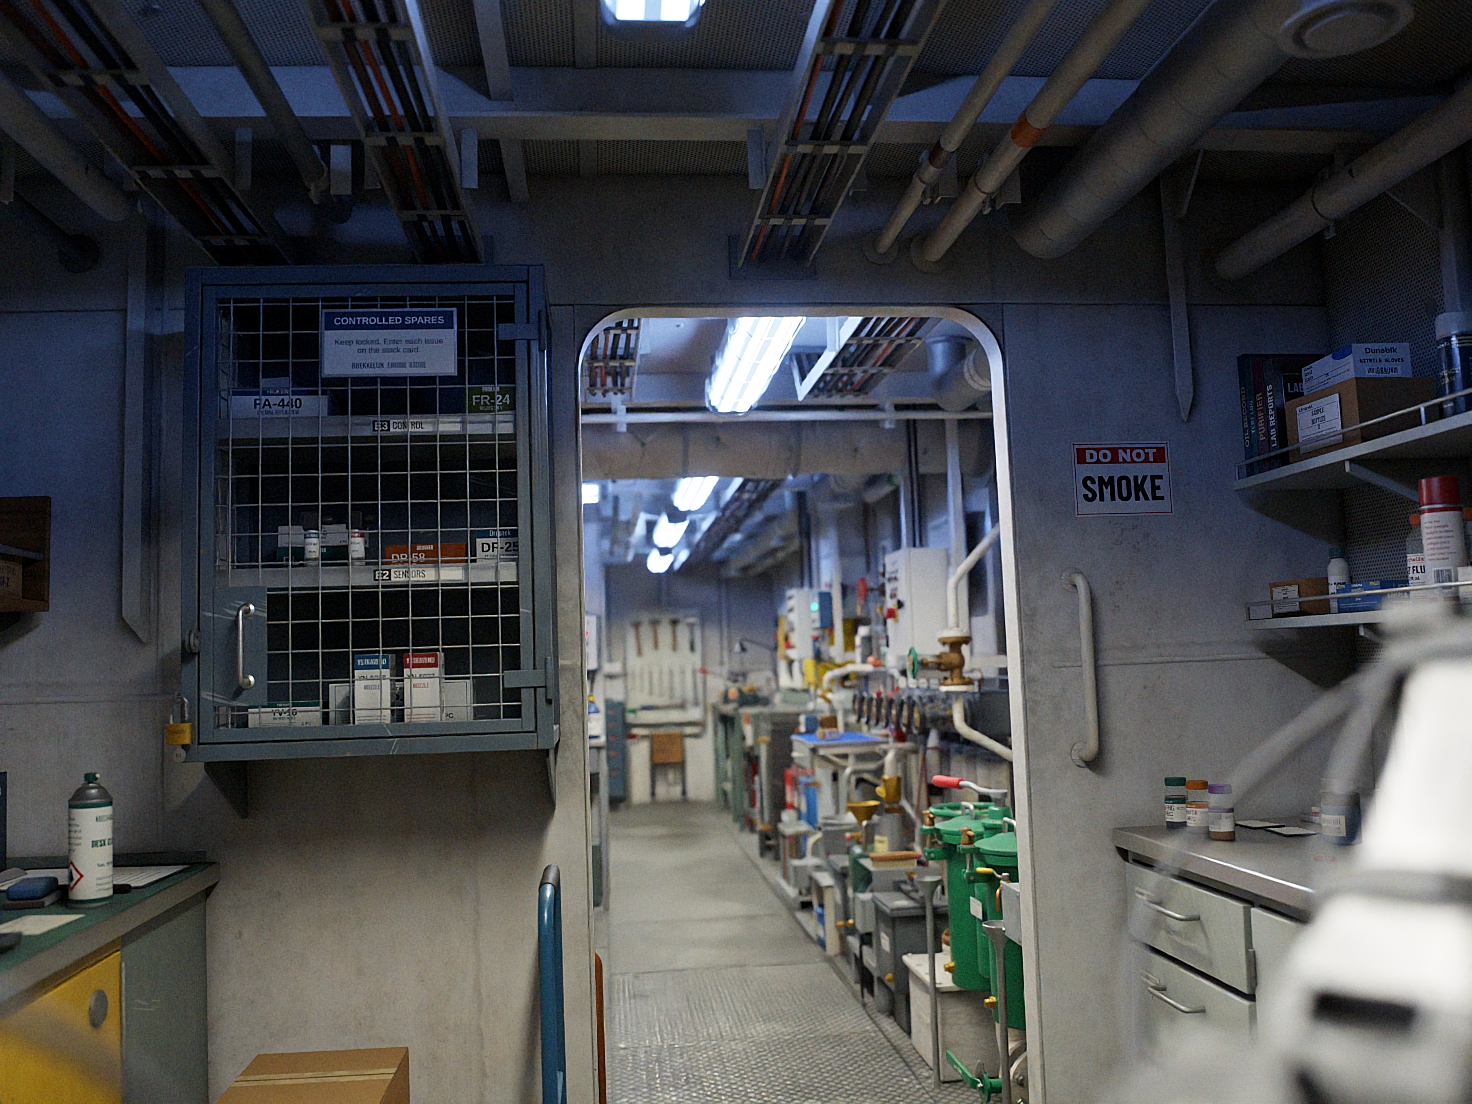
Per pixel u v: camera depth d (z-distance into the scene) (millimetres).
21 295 2345
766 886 6777
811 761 5595
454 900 2319
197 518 2017
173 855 2254
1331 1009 406
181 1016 2106
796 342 3880
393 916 2304
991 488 4883
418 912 2310
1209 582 2544
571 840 2354
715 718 10639
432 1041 2289
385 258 2429
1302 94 2179
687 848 8279
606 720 10563
